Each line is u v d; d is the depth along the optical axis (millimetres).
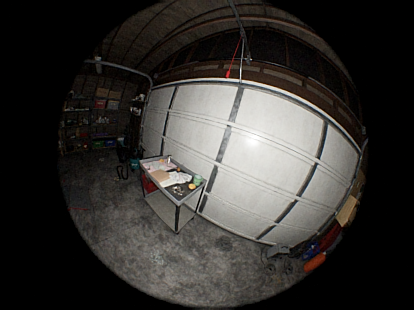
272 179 840
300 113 621
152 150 1791
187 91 1206
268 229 833
